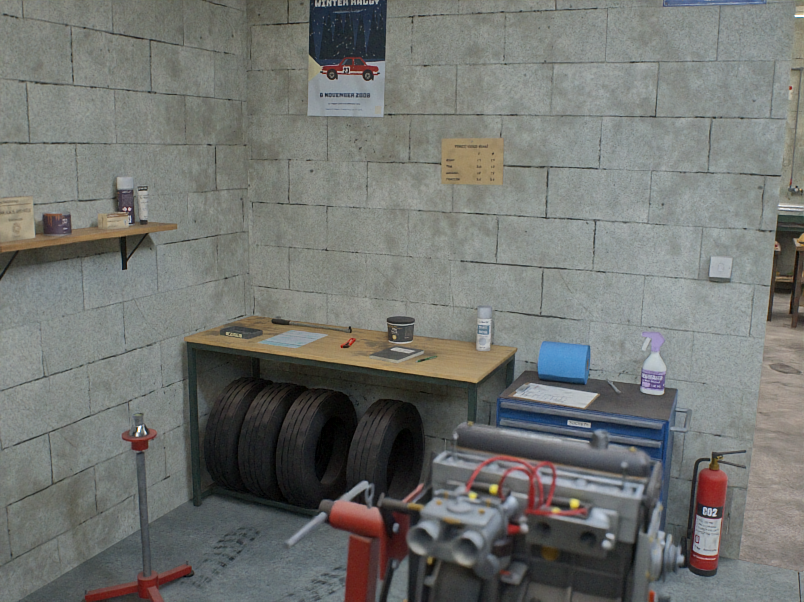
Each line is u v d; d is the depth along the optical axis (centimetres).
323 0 385.9
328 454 414.9
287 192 412.4
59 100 302.6
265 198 418.5
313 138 401.0
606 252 351.1
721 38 317.6
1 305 287.6
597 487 165.3
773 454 474.1
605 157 344.4
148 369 363.9
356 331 395.8
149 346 363.1
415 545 153.5
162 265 366.3
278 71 403.0
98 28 316.4
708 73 321.8
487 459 177.5
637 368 353.9
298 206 411.2
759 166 319.9
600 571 165.9
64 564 326.8
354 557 195.3
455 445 176.7
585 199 351.0
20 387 298.8
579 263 356.8
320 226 407.9
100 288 332.1
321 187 403.9
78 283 320.7
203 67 378.5
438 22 364.8
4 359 291.1
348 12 381.6
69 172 310.8
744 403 337.5
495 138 362.3
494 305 376.6
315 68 393.6
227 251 410.7
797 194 1046.4
